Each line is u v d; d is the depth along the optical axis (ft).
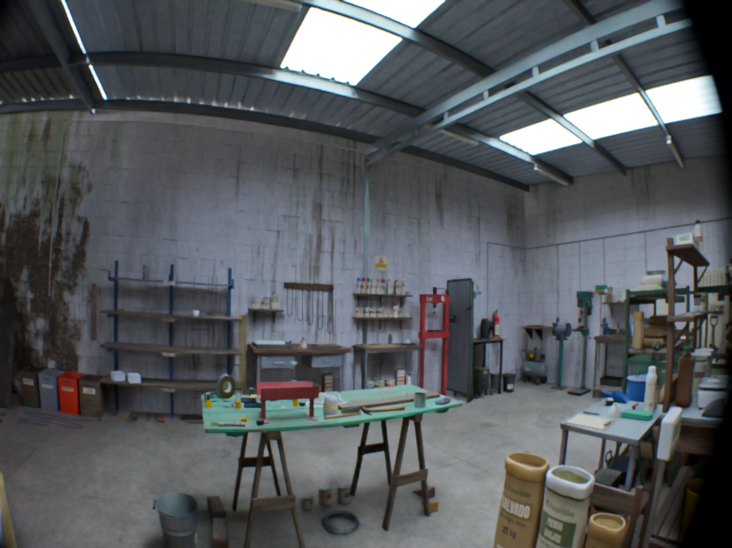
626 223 17.770
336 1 9.533
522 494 5.701
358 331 20.251
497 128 17.215
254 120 17.630
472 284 20.769
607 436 5.031
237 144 17.927
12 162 12.551
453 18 9.775
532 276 25.784
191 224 16.885
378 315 20.280
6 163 12.360
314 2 9.249
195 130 17.047
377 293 20.304
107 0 8.125
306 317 19.086
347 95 14.783
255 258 18.133
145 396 15.542
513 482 5.948
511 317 25.434
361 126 19.306
